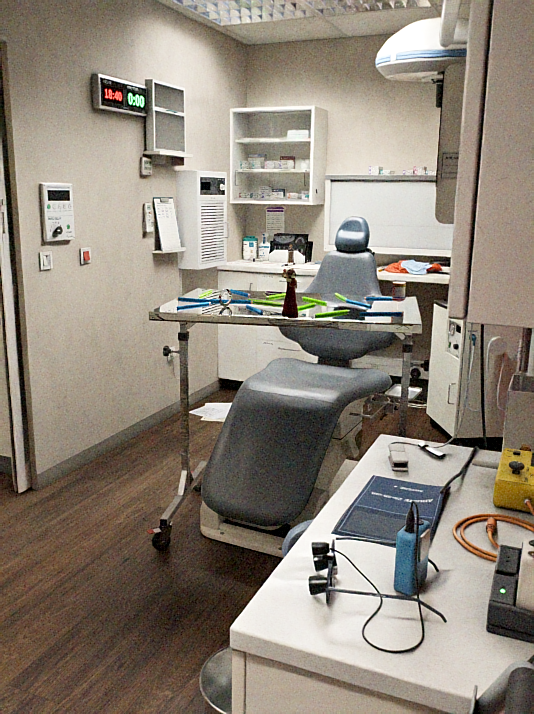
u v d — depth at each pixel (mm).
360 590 908
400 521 1094
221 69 4521
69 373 3401
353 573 948
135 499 3190
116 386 3787
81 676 2022
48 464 3326
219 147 4609
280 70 4771
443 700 731
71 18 3149
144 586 2488
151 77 3788
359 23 4174
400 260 4713
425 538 892
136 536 2848
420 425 4274
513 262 620
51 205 3123
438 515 1106
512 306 628
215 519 2835
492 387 3794
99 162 3446
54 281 3228
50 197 3110
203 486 2768
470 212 628
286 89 4782
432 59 3084
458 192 629
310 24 4215
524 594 805
